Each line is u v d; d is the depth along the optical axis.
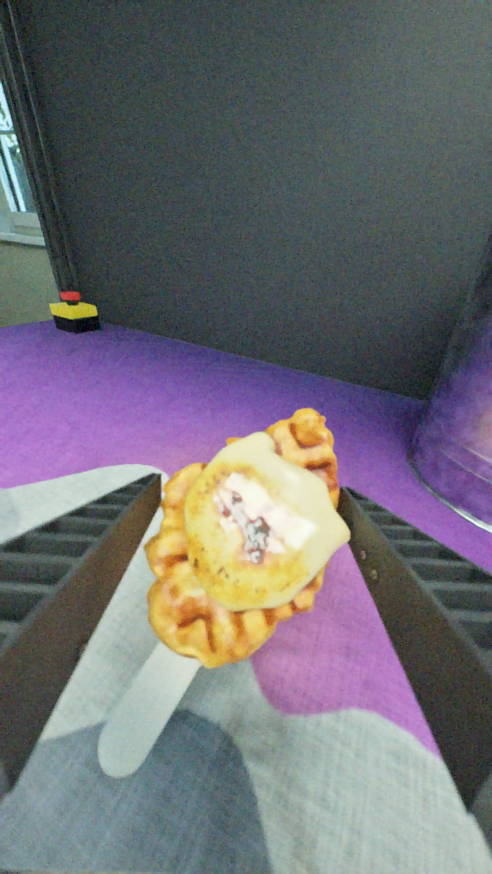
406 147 0.370
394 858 0.115
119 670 0.156
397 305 0.456
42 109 0.554
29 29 0.497
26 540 0.075
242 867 0.110
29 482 0.263
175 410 0.399
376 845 0.117
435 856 0.116
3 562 0.066
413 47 0.330
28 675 0.051
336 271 0.470
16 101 0.529
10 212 1.535
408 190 0.388
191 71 0.428
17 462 0.284
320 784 0.129
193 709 0.146
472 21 0.305
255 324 0.576
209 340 0.642
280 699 0.152
